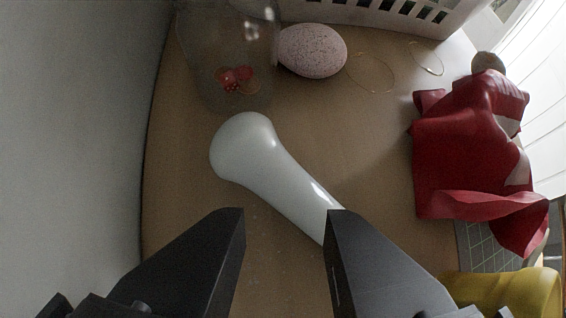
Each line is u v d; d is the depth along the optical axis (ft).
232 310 0.528
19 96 0.202
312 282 0.561
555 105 1.835
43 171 0.264
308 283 0.560
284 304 0.539
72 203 0.335
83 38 0.352
